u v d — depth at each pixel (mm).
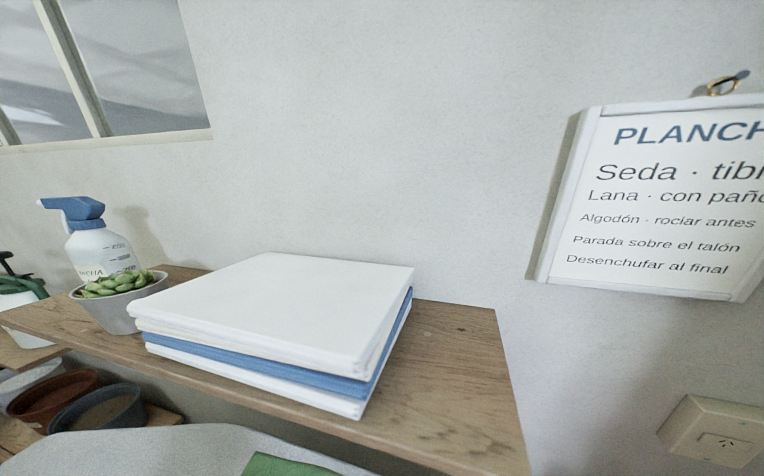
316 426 209
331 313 233
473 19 250
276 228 436
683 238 258
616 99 242
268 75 333
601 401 382
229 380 245
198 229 498
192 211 482
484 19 247
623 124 237
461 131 292
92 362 1011
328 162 358
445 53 268
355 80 304
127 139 516
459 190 320
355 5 274
